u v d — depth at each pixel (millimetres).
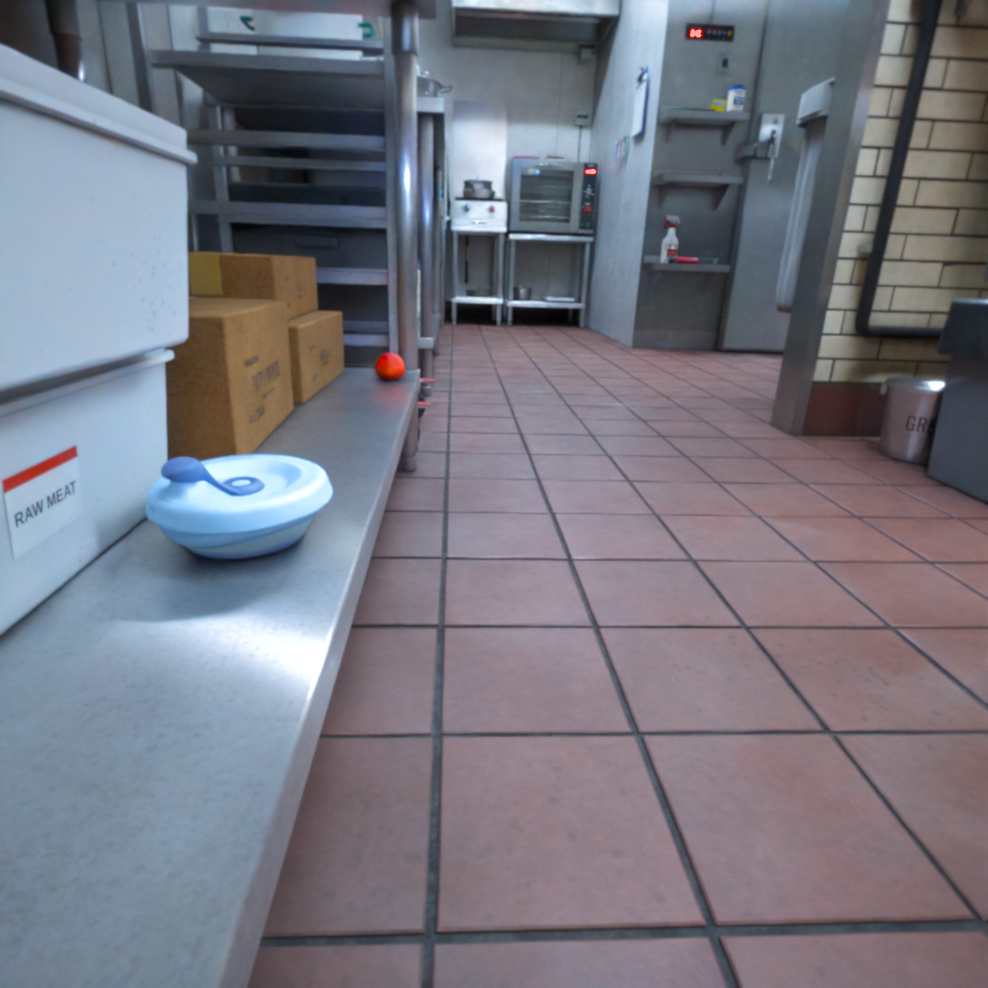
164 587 436
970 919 463
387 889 469
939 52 1530
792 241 1899
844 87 1604
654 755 607
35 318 319
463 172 5039
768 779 583
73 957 205
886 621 862
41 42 1130
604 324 4478
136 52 1205
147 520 544
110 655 360
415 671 721
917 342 1769
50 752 289
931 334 1724
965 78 1552
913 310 1738
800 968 425
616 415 2023
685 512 1227
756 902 468
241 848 245
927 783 585
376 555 1001
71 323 348
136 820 256
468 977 412
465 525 1128
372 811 535
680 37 3262
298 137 1287
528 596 892
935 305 1736
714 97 3362
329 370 1170
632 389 2477
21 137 297
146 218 415
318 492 488
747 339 3715
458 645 772
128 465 503
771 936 445
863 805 558
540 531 1114
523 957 425
